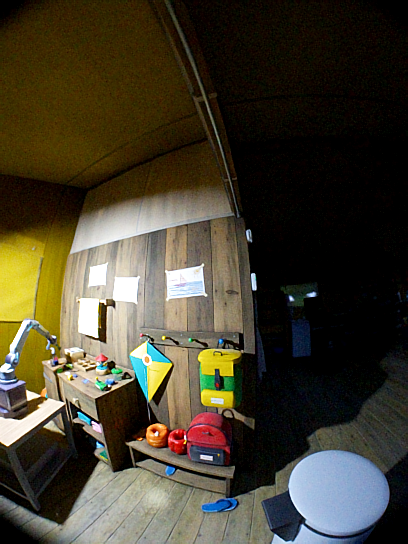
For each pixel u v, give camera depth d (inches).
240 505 13.31
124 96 29.86
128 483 17.66
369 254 118.75
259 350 79.93
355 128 45.88
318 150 65.66
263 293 148.43
